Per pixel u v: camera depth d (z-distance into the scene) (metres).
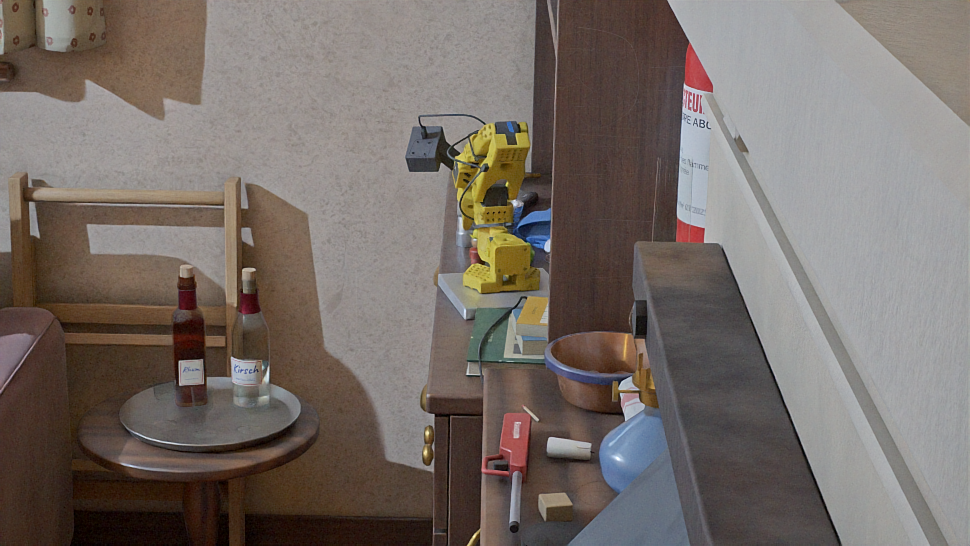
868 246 0.214
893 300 0.200
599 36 2.088
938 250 0.181
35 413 2.920
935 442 0.180
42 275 3.345
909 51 0.224
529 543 1.694
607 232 2.160
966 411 0.169
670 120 2.118
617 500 0.830
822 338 0.586
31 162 3.279
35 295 3.333
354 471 3.462
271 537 3.493
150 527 3.488
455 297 2.529
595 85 2.106
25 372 2.891
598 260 2.171
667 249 0.863
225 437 2.964
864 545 0.537
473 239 2.711
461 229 2.804
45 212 3.308
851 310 0.223
